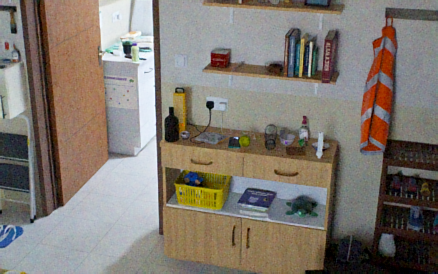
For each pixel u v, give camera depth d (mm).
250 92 4037
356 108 3885
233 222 4029
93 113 5353
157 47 4091
